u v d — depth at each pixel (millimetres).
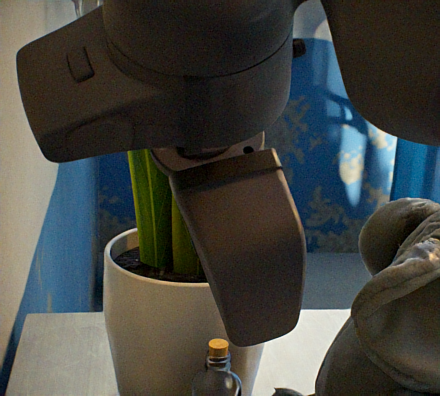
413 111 302
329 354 702
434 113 300
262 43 373
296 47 432
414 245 628
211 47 363
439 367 622
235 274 410
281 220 418
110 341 732
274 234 414
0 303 810
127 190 3240
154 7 350
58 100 390
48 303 1276
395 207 711
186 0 341
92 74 392
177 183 428
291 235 415
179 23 354
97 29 408
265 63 382
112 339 724
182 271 721
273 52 382
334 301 3027
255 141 461
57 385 778
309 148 3289
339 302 3022
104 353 837
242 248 410
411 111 302
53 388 773
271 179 434
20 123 947
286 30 385
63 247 1549
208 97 382
